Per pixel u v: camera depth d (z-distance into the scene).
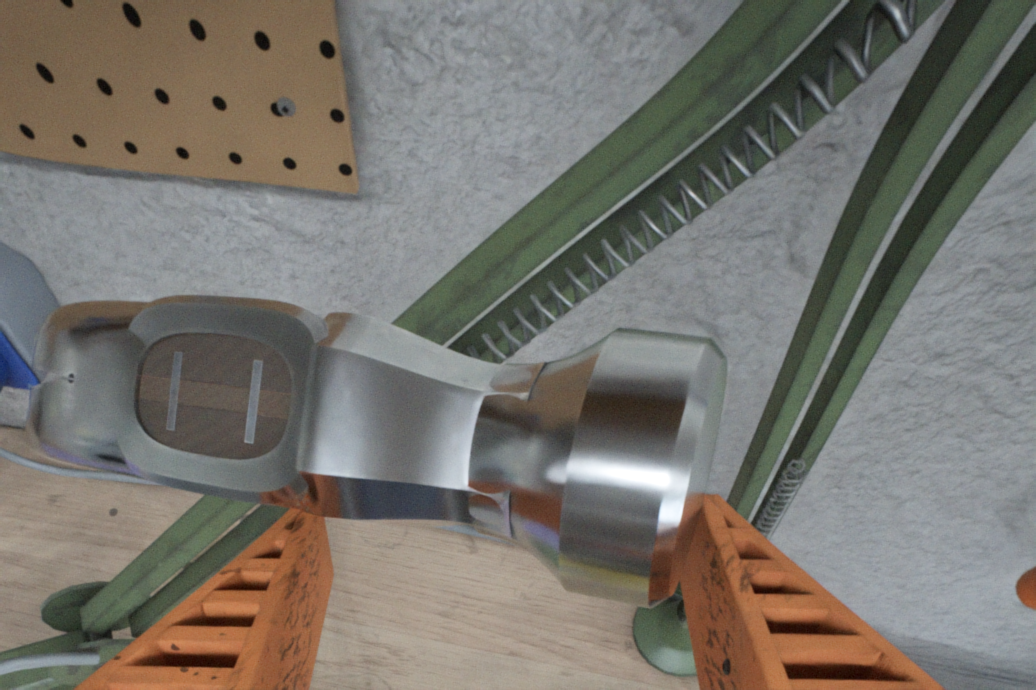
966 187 0.210
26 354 0.473
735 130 0.177
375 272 0.410
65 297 0.486
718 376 0.107
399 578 0.612
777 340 0.387
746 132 0.165
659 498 0.103
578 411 0.106
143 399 0.129
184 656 0.117
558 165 0.324
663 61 0.275
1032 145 0.286
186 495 0.641
